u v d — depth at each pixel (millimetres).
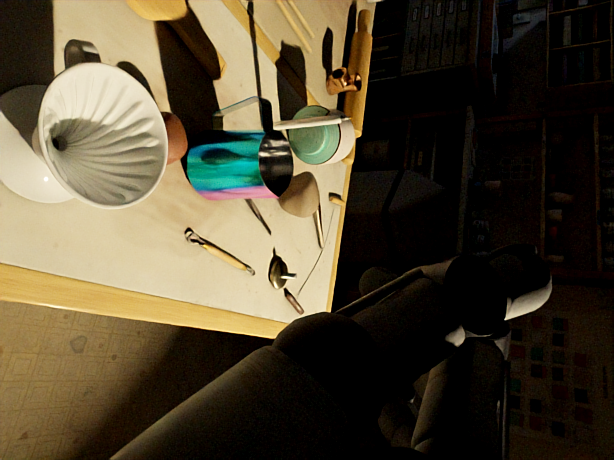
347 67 978
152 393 1543
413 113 3029
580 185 2611
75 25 409
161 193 504
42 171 372
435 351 80
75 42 330
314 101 847
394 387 76
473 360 96
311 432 61
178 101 526
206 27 570
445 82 2643
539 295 97
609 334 2306
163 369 1587
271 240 714
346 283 2402
